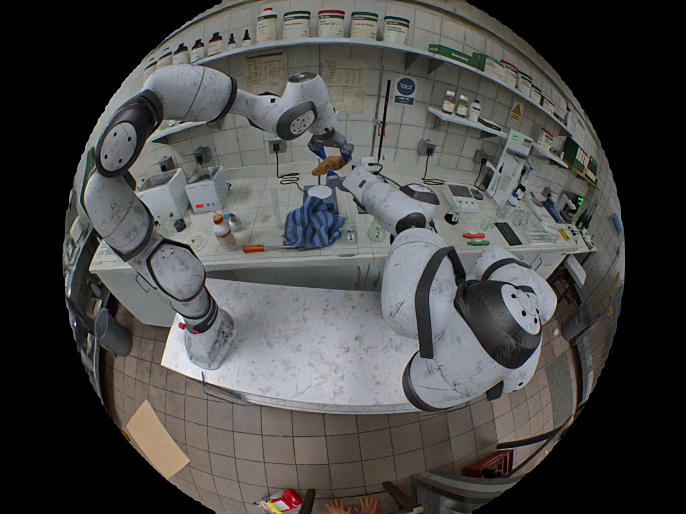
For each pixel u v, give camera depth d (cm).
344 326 71.9
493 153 125.2
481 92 92.0
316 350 66.2
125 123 13.9
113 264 77.5
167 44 40.6
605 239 119.3
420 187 51.8
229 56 67.9
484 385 18.9
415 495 76.8
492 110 100.4
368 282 110.6
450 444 106.0
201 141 102.6
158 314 121.2
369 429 117.4
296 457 101.7
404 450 106.6
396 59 81.9
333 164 71.1
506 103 94.3
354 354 66.0
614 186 68.9
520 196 131.0
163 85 17.7
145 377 114.3
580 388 100.1
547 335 155.1
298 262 88.2
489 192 131.5
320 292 79.7
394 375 61.9
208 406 115.0
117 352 109.9
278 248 90.6
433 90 95.0
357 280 102.1
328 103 48.7
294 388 58.0
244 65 75.2
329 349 66.7
